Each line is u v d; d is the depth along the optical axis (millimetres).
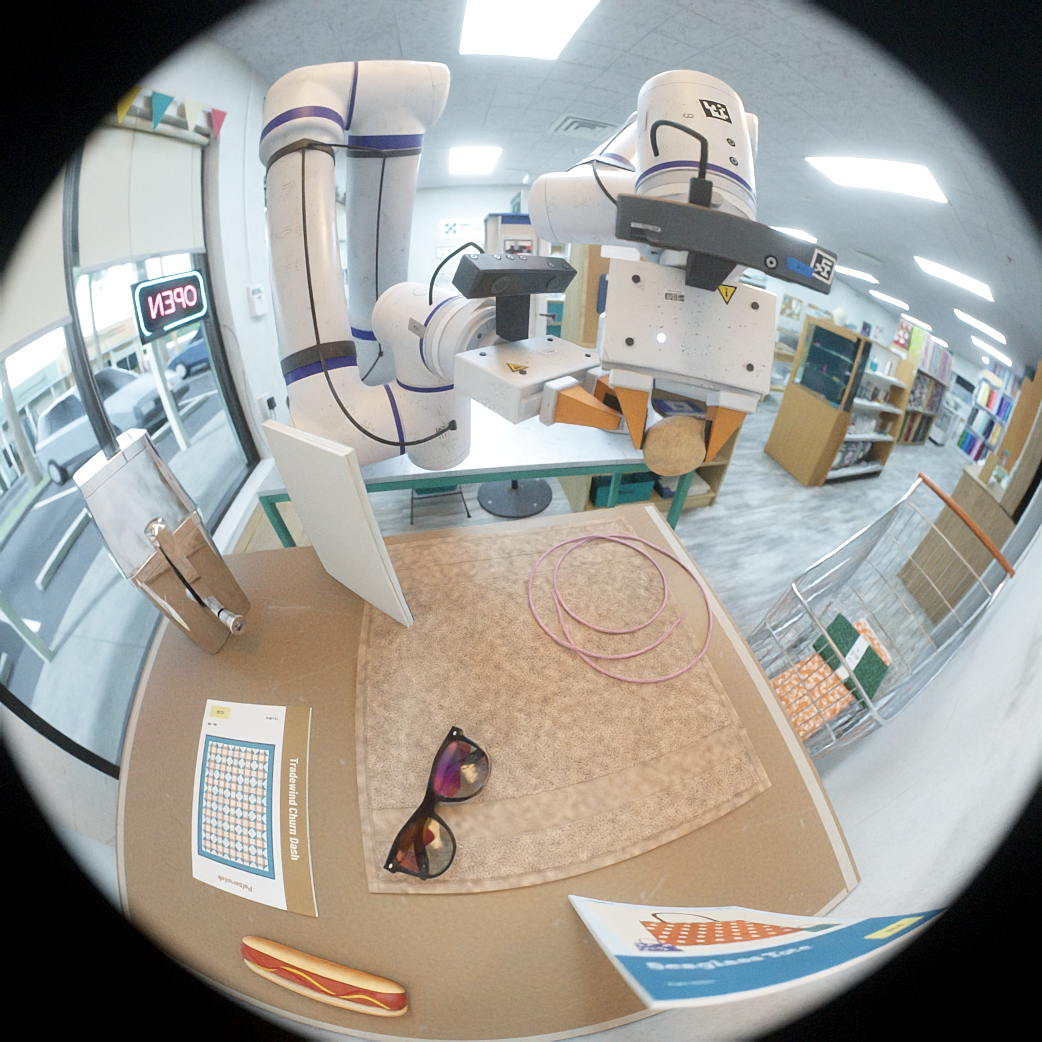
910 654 1100
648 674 313
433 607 374
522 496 2116
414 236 4388
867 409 2410
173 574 227
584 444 805
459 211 4279
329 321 327
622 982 77
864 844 140
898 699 452
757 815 186
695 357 212
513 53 778
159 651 261
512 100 1394
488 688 302
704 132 128
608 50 698
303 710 260
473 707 286
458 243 4642
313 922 97
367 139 290
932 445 4044
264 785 188
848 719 888
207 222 727
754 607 1510
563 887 160
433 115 296
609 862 173
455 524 1966
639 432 244
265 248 1205
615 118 1597
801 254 112
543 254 1277
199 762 179
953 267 1178
